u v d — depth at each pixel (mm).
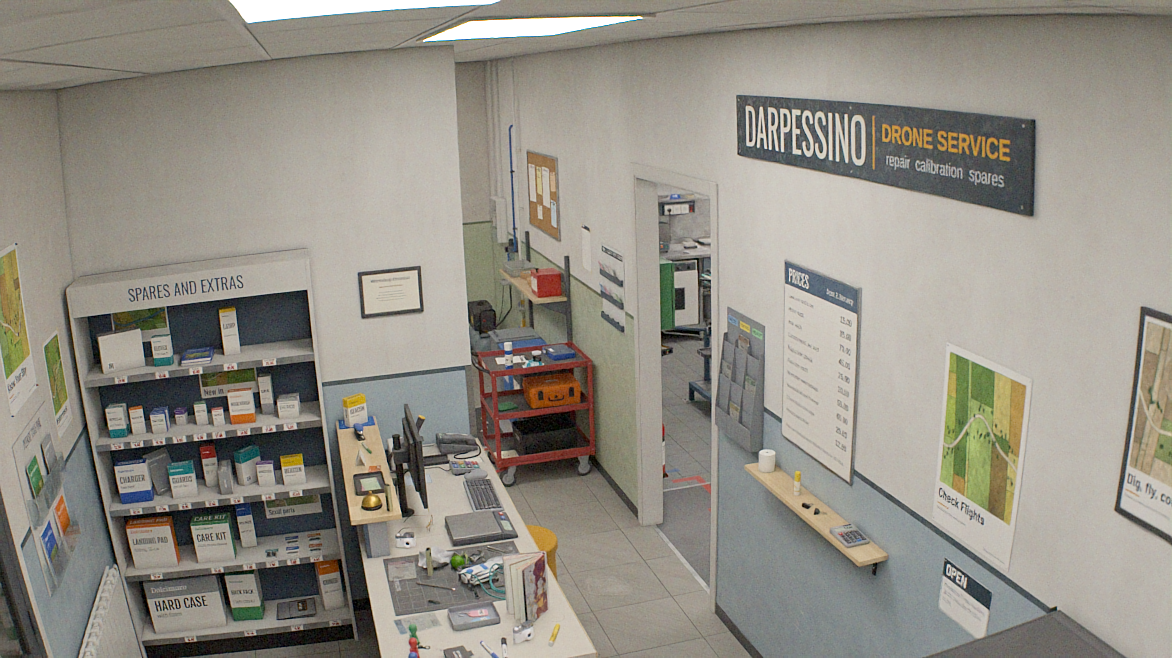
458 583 3631
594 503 6501
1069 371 2377
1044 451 2505
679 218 10486
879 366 3328
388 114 4610
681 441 7517
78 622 3605
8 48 1657
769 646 4448
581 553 5819
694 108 4632
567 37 4573
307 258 4360
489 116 9506
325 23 2397
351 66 4497
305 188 4580
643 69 5233
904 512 3248
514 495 6663
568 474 6985
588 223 6591
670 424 7883
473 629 3318
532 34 3787
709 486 6686
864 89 3188
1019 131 2425
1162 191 1969
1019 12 2276
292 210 4587
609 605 5220
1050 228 2389
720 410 4592
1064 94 2250
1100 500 2286
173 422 4552
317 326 4764
